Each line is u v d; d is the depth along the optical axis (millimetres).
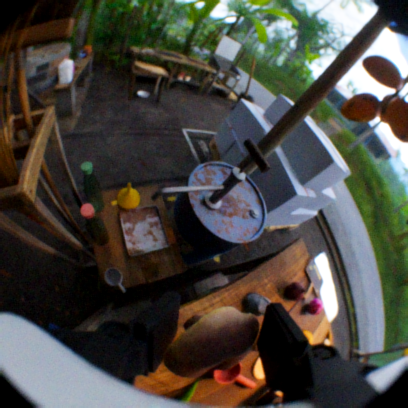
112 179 1200
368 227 4999
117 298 814
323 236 2249
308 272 471
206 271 1141
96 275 824
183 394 162
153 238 540
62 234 307
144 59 2773
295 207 1102
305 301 411
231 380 191
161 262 514
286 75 9451
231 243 493
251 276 381
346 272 2048
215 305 307
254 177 1230
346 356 1134
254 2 1482
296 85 8451
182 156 1668
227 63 2668
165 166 1504
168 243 545
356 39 145
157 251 527
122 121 1565
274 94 8120
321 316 406
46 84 893
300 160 973
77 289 716
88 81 1712
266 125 1253
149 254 510
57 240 787
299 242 537
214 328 51
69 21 72
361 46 151
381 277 3822
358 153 6003
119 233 498
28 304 459
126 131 1516
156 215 587
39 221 268
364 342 1406
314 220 2317
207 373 210
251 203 625
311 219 2279
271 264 428
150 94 2099
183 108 2224
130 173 1303
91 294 745
